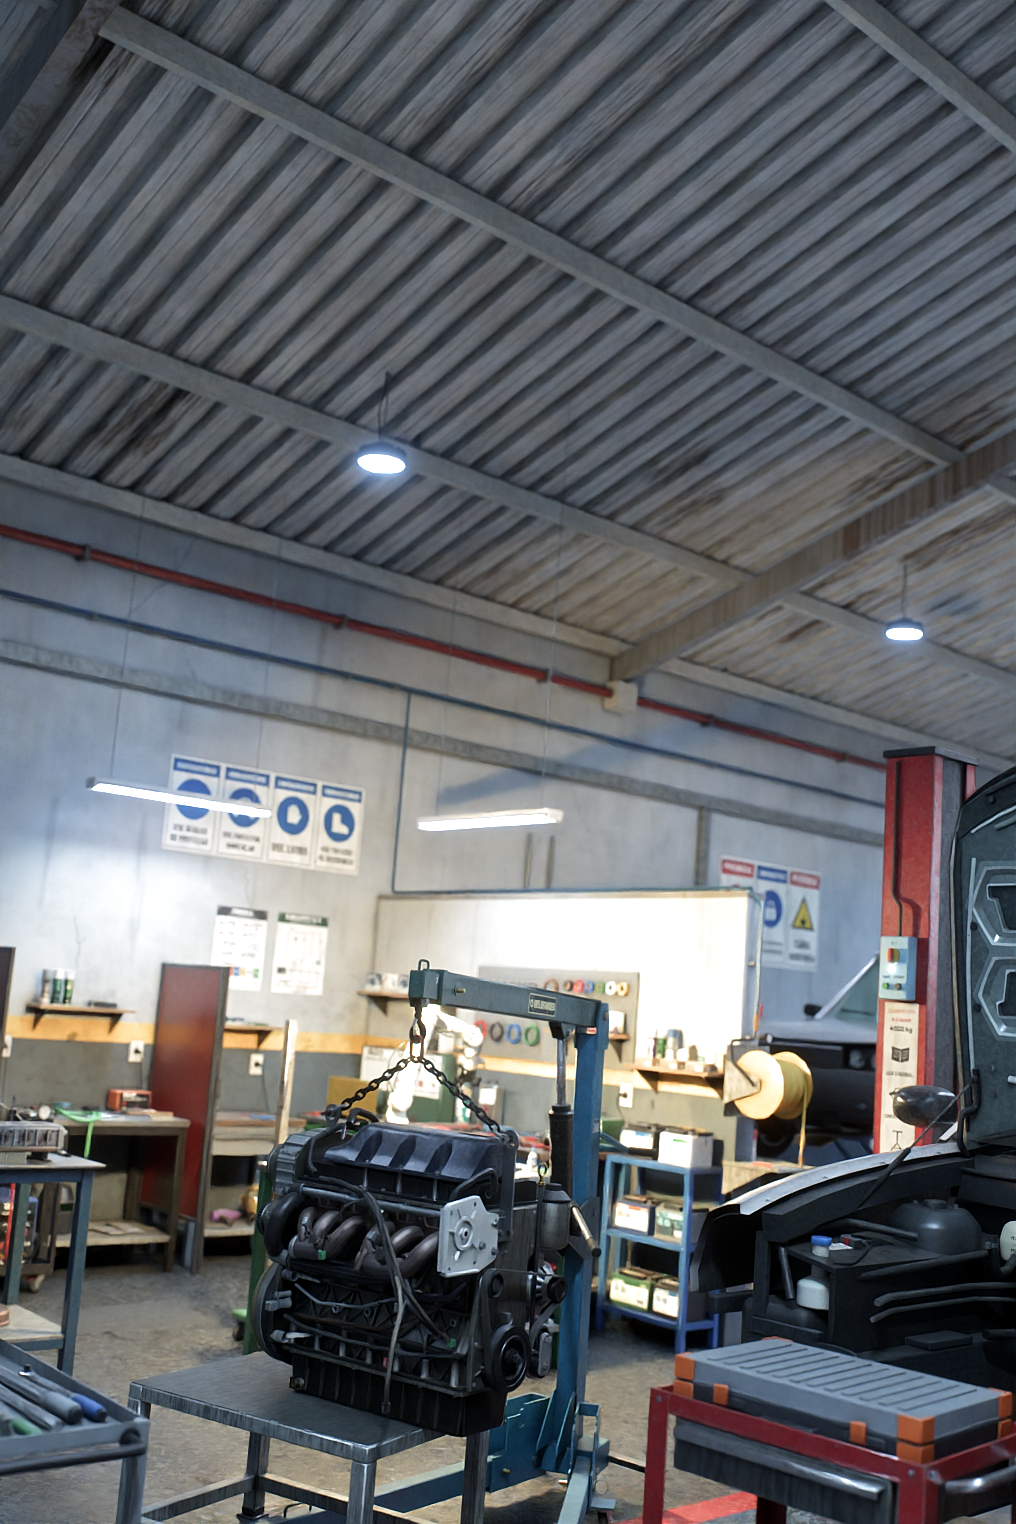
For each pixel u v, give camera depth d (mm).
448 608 10905
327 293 7860
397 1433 3606
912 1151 4345
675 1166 7530
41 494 8913
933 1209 4034
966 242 8083
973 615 12397
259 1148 8996
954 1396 2748
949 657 12931
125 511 9184
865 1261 3737
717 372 8827
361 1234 3847
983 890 4448
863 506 10510
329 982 10012
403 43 6350
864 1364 2958
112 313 7708
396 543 10207
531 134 6920
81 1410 2709
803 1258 3694
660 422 9346
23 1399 2840
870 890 14134
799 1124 9998
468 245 7564
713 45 6624
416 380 8551
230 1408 3709
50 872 8772
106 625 9132
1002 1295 4099
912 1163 4545
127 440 8843
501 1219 3703
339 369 8372
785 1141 10684
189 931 9348
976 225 7876
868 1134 10313
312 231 7336
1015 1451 2736
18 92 5999
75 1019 8804
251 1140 8964
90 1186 6000
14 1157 5801
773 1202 4042
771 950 13090
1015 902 4403
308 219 7256
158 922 9211
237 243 7349
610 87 6750
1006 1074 4396
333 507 9792
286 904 9836
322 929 10005
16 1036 8558
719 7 6369
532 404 8909
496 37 6379
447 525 10073
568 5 6281
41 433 8658
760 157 7311
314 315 7957
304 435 8915
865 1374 2881
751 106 6917
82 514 9081
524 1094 8902
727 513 10468
